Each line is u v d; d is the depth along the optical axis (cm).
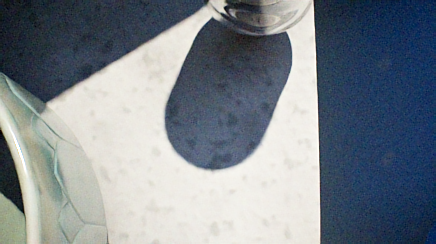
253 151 22.9
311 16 23.8
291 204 22.5
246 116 23.2
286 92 23.3
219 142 23.1
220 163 22.9
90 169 20.6
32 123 16.5
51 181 15.9
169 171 23.0
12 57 24.3
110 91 23.7
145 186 22.9
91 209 18.9
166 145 23.2
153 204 22.8
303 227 22.3
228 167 22.9
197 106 23.4
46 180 15.7
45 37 24.4
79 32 24.3
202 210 22.6
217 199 22.7
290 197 22.5
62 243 15.9
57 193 16.1
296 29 23.8
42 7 24.6
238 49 23.7
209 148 23.1
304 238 22.2
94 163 23.2
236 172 22.8
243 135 23.1
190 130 23.2
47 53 24.2
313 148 22.8
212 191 22.7
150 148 23.2
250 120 23.2
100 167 23.2
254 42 23.8
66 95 23.8
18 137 15.3
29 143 15.6
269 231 22.3
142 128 23.4
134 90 23.7
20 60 24.2
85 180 19.2
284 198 22.5
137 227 22.6
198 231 22.5
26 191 15.0
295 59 23.5
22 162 15.1
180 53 23.9
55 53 24.2
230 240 22.3
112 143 23.3
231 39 23.8
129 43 24.1
